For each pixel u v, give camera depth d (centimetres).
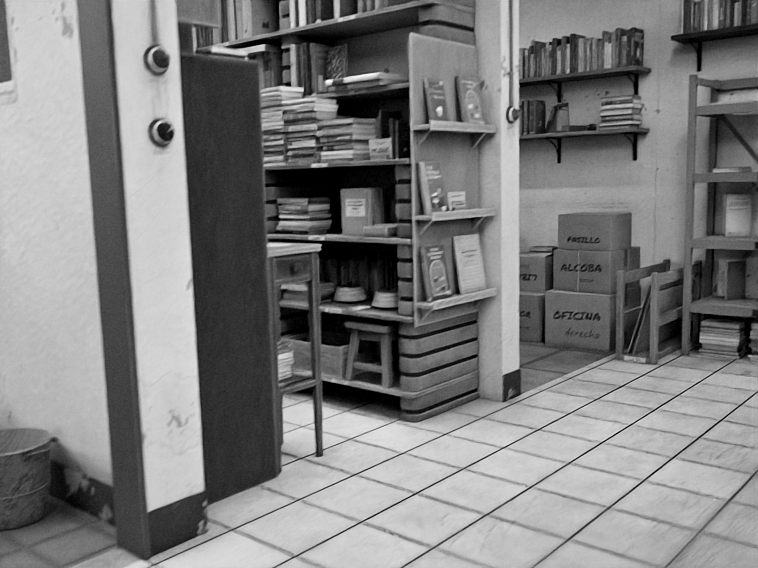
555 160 538.8
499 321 364.9
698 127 474.2
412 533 234.6
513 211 364.8
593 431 323.7
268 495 266.2
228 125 254.8
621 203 511.7
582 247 481.5
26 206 258.6
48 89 239.8
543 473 279.3
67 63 230.7
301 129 363.7
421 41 322.4
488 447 307.9
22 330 271.7
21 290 268.5
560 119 518.4
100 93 207.7
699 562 212.5
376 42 392.8
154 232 218.3
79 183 234.5
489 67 352.0
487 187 360.4
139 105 212.0
